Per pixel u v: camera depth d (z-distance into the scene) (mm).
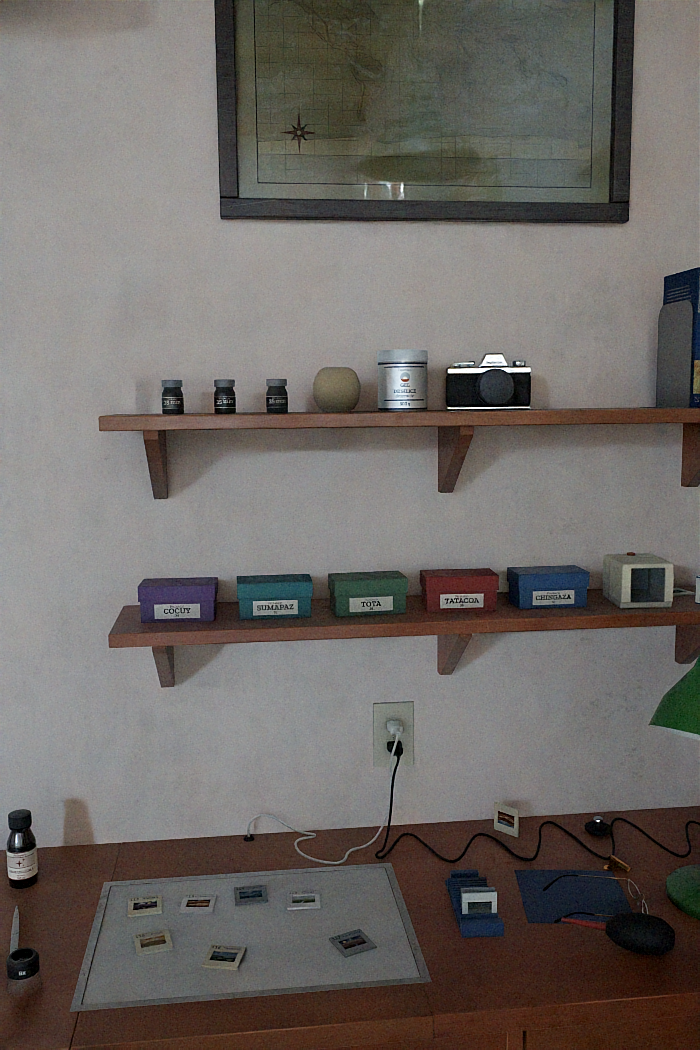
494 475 1637
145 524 1578
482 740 1699
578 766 1727
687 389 1500
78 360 1531
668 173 1604
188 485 1578
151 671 1612
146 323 1536
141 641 1402
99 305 1524
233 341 1556
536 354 1618
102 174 1498
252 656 1629
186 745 1636
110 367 1538
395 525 1628
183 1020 1170
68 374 1532
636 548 1685
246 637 1420
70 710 1604
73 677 1598
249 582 1474
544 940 1334
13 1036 1144
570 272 1607
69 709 1604
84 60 1473
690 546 1697
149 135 1499
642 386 1648
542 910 1410
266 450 1586
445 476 1566
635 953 1300
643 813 1735
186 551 1592
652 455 1666
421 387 1471
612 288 1619
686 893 1420
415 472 1620
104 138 1492
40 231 1499
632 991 1217
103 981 1252
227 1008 1192
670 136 1596
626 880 1468
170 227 1521
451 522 1639
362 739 1672
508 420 1423
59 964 1289
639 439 1660
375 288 1572
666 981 1237
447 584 1506
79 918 1403
